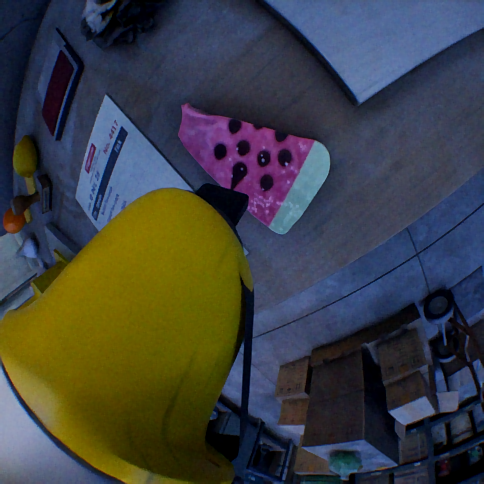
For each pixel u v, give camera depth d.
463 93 0.066
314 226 0.150
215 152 0.125
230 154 0.123
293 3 0.075
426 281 0.900
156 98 0.144
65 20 0.117
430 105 0.083
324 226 0.147
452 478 0.653
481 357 0.448
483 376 0.904
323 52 0.086
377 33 0.068
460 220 0.696
